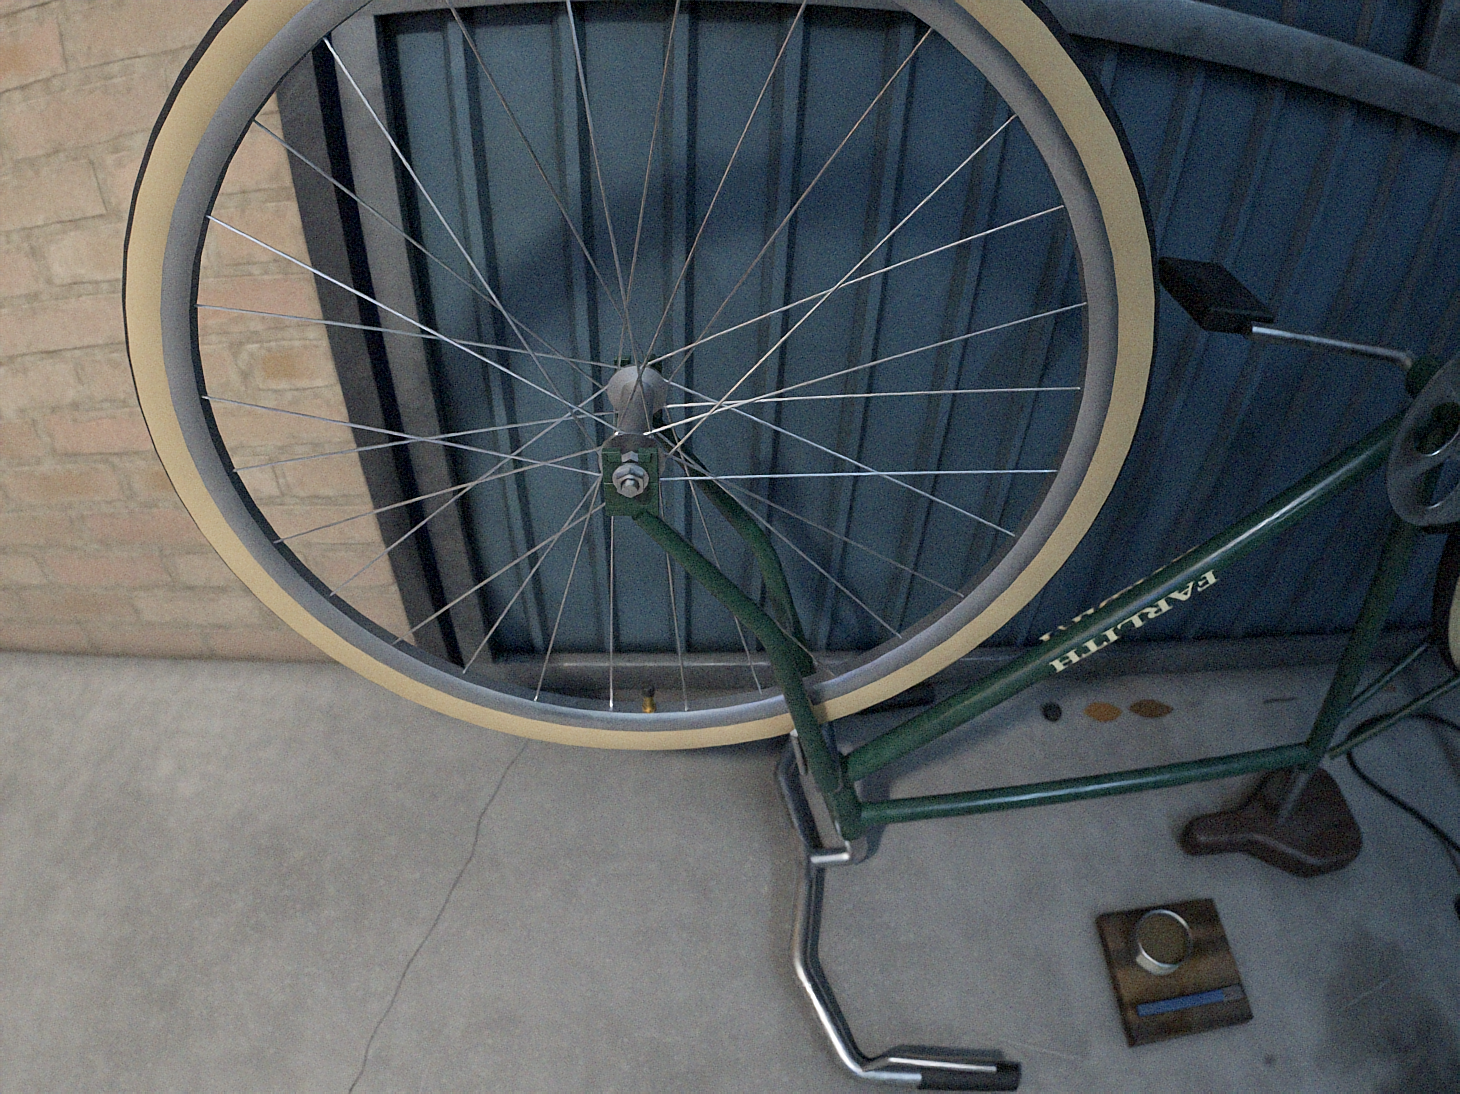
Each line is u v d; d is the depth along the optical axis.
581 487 0.960
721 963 0.890
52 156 0.651
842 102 0.686
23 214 0.683
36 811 0.939
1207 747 1.114
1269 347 0.847
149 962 0.819
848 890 0.960
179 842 0.939
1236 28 0.599
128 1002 0.779
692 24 0.629
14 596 1.051
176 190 0.394
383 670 0.665
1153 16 0.598
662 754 1.092
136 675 1.127
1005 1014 0.847
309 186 0.653
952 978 0.880
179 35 0.599
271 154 0.689
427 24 0.616
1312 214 0.738
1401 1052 0.766
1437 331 0.838
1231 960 0.863
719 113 0.689
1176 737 1.128
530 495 0.964
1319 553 1.091
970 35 0.371
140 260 0.415
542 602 1.077
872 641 1.160
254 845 0.950
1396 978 0.838
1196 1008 0.823
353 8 0.349
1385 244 0.766
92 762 1.008
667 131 0.694
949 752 1.108
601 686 1.147
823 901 0.949
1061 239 0.768
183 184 0.393
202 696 1.110
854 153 0.718
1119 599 0.675
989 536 1.023
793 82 0.662
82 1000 0.768
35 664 1.122
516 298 0.799
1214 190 0.737
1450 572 0.662
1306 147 0.699
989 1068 0.735
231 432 0.894
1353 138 0.688
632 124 0.692
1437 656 1.247
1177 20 0.599
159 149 0.374
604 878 0.960
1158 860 0.985
